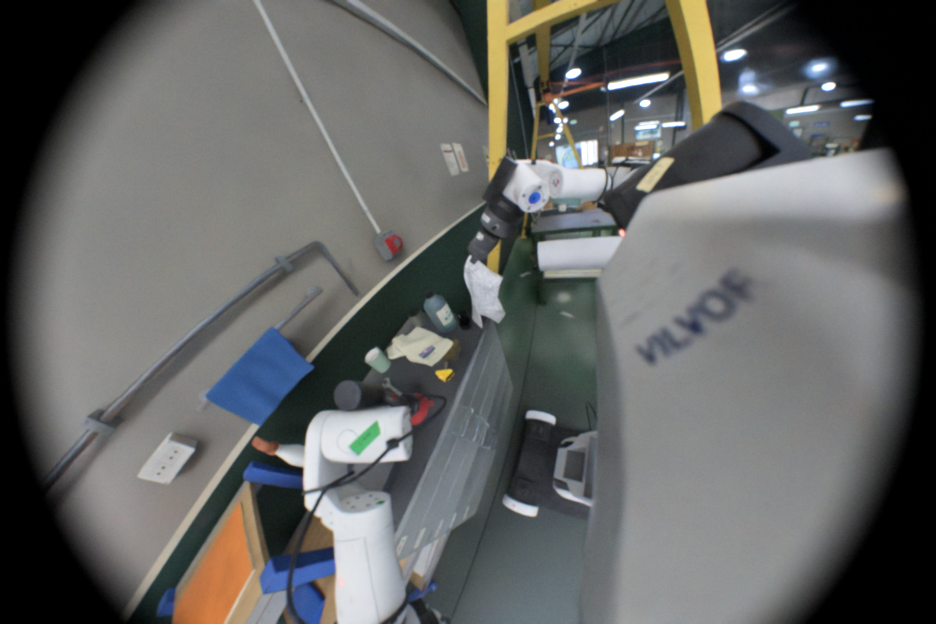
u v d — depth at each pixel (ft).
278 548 0.915
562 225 4.160
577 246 3.380
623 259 0.253
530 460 2.558
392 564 0.307
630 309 0.203
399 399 1.026
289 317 1.363
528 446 2.752
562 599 1.094
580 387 3.690
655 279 0.173
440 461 1.386
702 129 0.198
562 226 4.105
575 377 3.919
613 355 0.215
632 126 19.658
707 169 0.216
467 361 1.989
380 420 0.540
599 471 0.248
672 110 14.380
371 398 0.644
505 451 3.265
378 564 0.281
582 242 3.345
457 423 1.662
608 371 0.260
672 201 0.171
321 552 0.634
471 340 2.217
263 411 1.074
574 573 1.318
